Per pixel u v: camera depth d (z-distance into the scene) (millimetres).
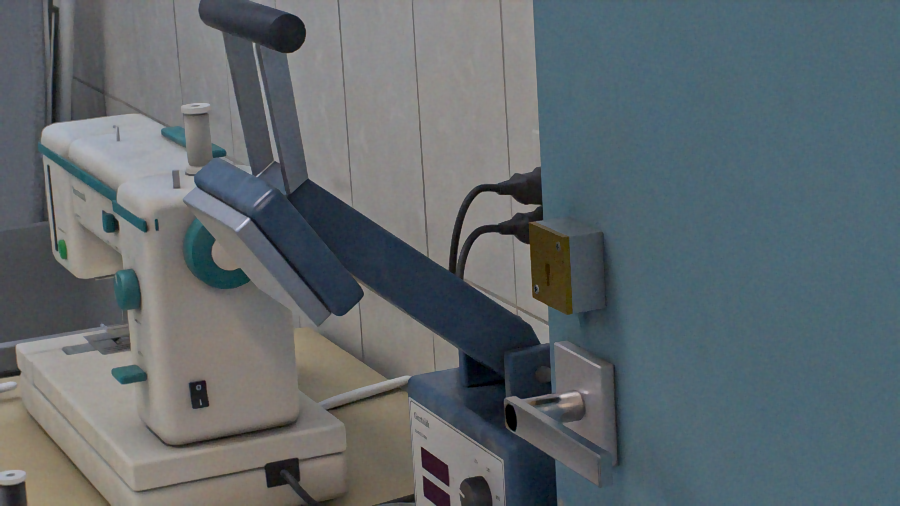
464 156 2062
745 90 1178
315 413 1958
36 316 3004
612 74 1316
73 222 2129
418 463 1707
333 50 2340
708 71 1211
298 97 2465
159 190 1855
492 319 1588
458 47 2037
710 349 1256
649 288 1313
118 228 1963
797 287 1160
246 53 1541
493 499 1580
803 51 1121
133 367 1907
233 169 1538
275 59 1476
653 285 1308
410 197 2201
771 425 1206
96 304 3031
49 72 3109
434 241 2162
